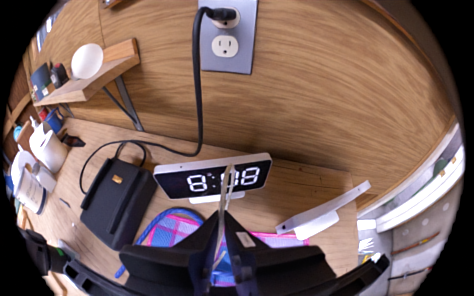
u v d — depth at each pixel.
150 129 0.325
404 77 0.092
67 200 0.180
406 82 0.095
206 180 0.203
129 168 0.209
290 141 0.259
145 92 0.239
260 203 0.235
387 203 0.964
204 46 0.157
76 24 0.091
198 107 0.137
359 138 0.207
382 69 0.108
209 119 0.263
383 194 0.321
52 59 0.143
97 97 0.271
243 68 0.173
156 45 0.164
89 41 0.140
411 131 0.141
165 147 0.293
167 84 0.219
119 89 0.236
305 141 0.250
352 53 0.116
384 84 0.121
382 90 0.129
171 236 0.188
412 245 0.368
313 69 0.153
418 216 0.471
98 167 0.254
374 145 0.205
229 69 0.178
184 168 0.177
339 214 0.214
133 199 0.178
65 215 0.155
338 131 0.213
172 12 0.123
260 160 0.190
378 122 0.169
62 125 0.363
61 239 0.112
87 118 0.366
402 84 0.102
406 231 0.563
